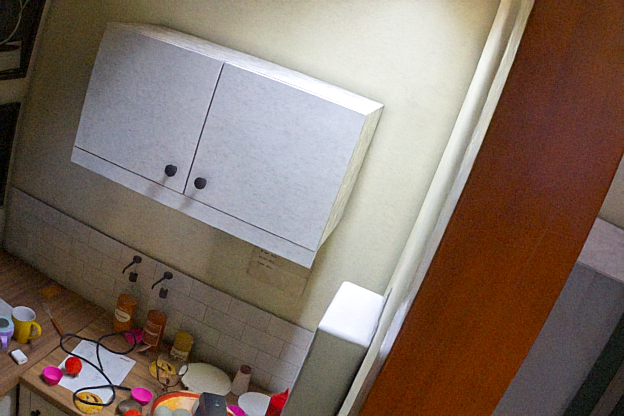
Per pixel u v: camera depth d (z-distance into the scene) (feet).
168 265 6.992
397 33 5.744
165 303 7.091
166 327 7.175
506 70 1.306
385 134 6.020
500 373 1.391
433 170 5.988
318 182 5.166
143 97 5.374
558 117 1.220
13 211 7.399
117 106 5.462
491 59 3.141
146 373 6.509
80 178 7.026
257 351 6.935
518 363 1.374
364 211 6.263
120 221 7.018
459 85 5.721
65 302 7.139
